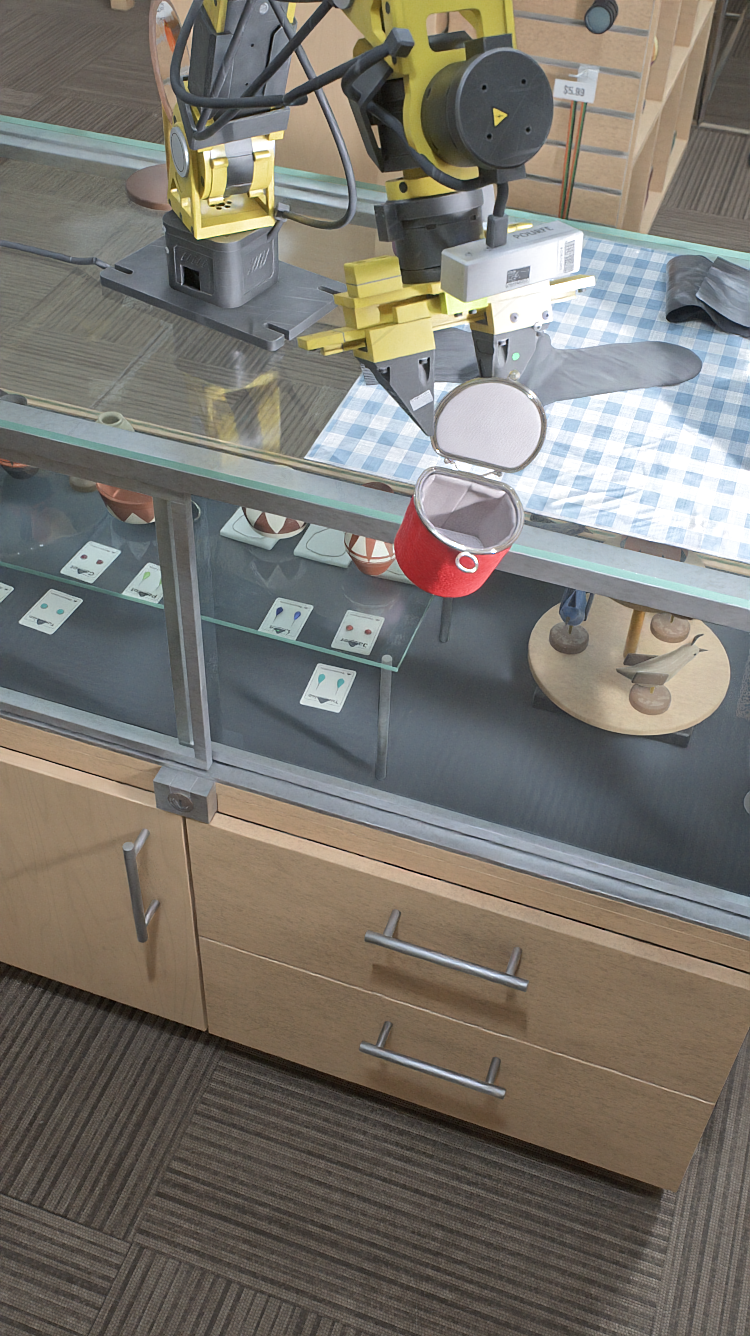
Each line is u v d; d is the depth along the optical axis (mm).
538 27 2493
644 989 1296
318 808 1314
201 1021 1653
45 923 1621
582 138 2603
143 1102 1686
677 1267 1559
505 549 895
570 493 1054
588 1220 1595
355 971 1453
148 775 1374
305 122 2767
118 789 1390
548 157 2651
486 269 766
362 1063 1585
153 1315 1502
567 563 1004
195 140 1081
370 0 751
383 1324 1503
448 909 1318
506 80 721
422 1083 1568
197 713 1284
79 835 1460
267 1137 1658
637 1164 1524
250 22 1010
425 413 876
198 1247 1558
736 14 4380
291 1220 1584
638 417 1135
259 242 1212
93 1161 1628
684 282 1263
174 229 1200
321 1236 1572
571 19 2476
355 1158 1642
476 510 943
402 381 853
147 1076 1711
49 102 3946
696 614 995
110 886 1510
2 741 1424
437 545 890
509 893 1300
